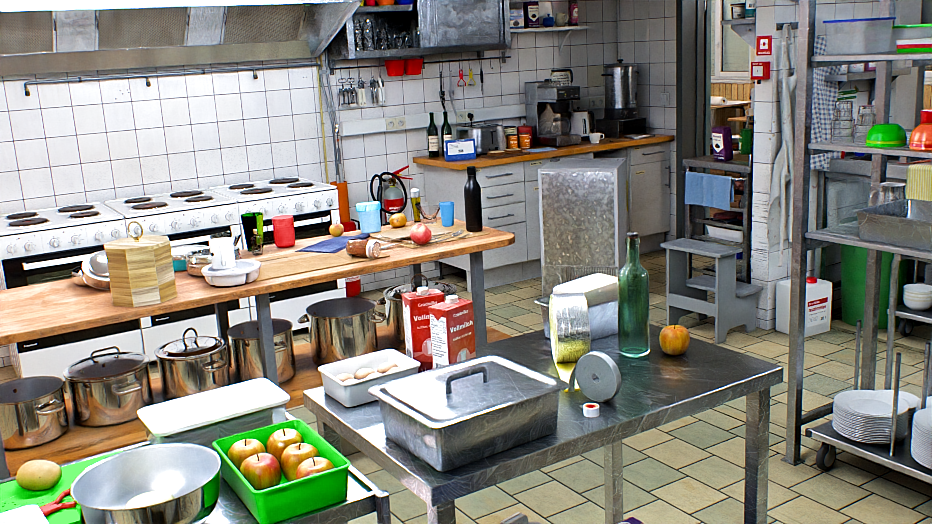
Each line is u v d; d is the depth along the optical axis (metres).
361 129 5.967
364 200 6.124
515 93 6.631
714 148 5.155
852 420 3.246
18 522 1.484
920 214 3.209
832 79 4.746
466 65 6.370
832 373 4.330
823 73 4.770
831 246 5.175
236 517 1.577
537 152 6.134
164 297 2.963
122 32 4.942
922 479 3.029
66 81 4.991
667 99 6.698
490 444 1.725
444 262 6.294
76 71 4.948
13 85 4.885
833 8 4.836
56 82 4.968
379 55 5.608
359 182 6.081
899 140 2.985
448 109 6.353
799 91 3.155
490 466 1.692
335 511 1.580
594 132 7.091
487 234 3.720
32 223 4.542
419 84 6.197
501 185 6.000
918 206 3.213
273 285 3.119
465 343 2.079
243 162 5.632
